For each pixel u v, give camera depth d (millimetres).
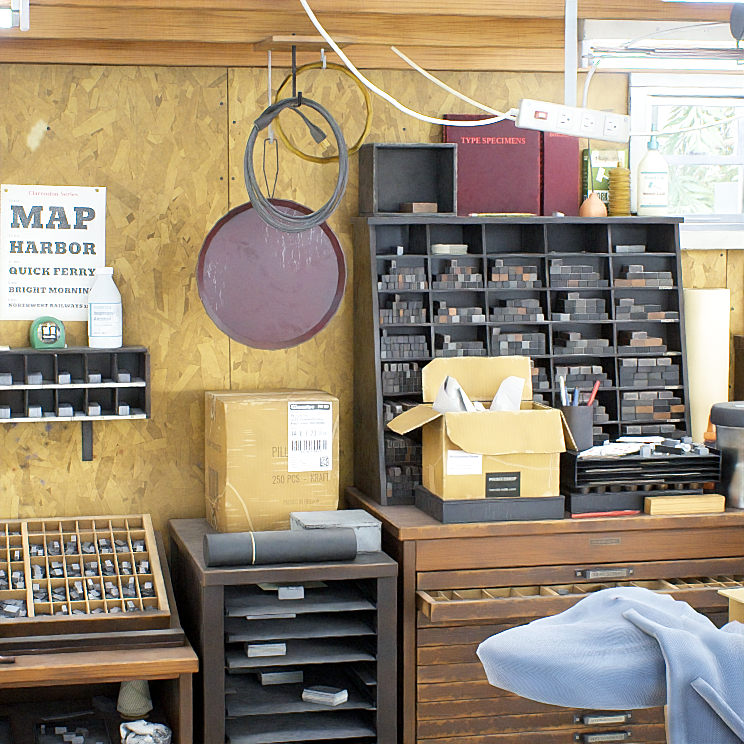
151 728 3656
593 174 4286
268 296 3841
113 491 4150
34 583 3793
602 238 4211
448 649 3798
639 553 3876
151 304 4132
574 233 4328
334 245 3859
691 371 4240
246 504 3947
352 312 4238
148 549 3939
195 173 4127
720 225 4423
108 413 4026
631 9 3268
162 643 3673
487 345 4087
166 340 4147
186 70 4102
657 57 2816
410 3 3177
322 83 4174
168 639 3672
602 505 3914
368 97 3778
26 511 4110
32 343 4023
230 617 3815
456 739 3820
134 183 4099
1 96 4016
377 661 3693
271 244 3833
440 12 3191
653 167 4228
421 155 4213
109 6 3069
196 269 3788
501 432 3760
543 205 4264
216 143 4132
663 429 4142
